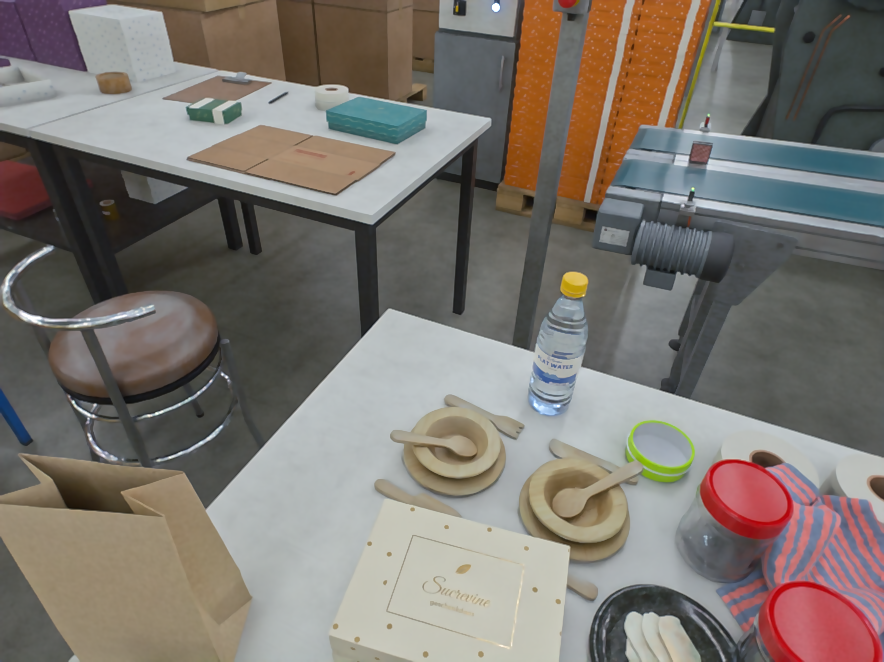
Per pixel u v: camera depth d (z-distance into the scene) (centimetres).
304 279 245.4
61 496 45.3
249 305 228.6
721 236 125.9
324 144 158.3
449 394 81.7
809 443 78.0
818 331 230.8
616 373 205.1
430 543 53.8
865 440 184.1
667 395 84.4
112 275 191.4
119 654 48.8
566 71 128.2
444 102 303.8
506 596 50.1
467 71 289.4
